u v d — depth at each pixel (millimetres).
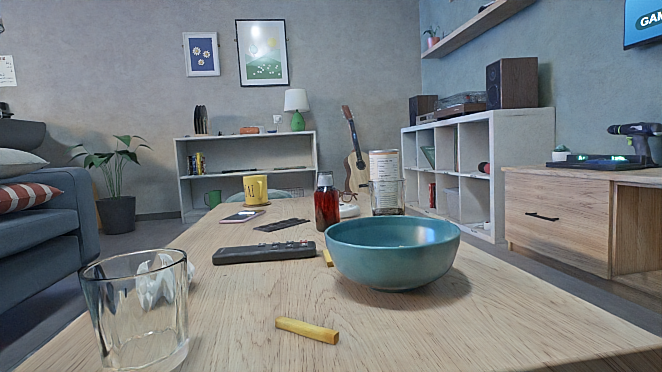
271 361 289
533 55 2095
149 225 3212
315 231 746
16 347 1160
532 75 1942
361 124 3683
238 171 3253
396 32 3644
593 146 1738
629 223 1248
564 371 267
